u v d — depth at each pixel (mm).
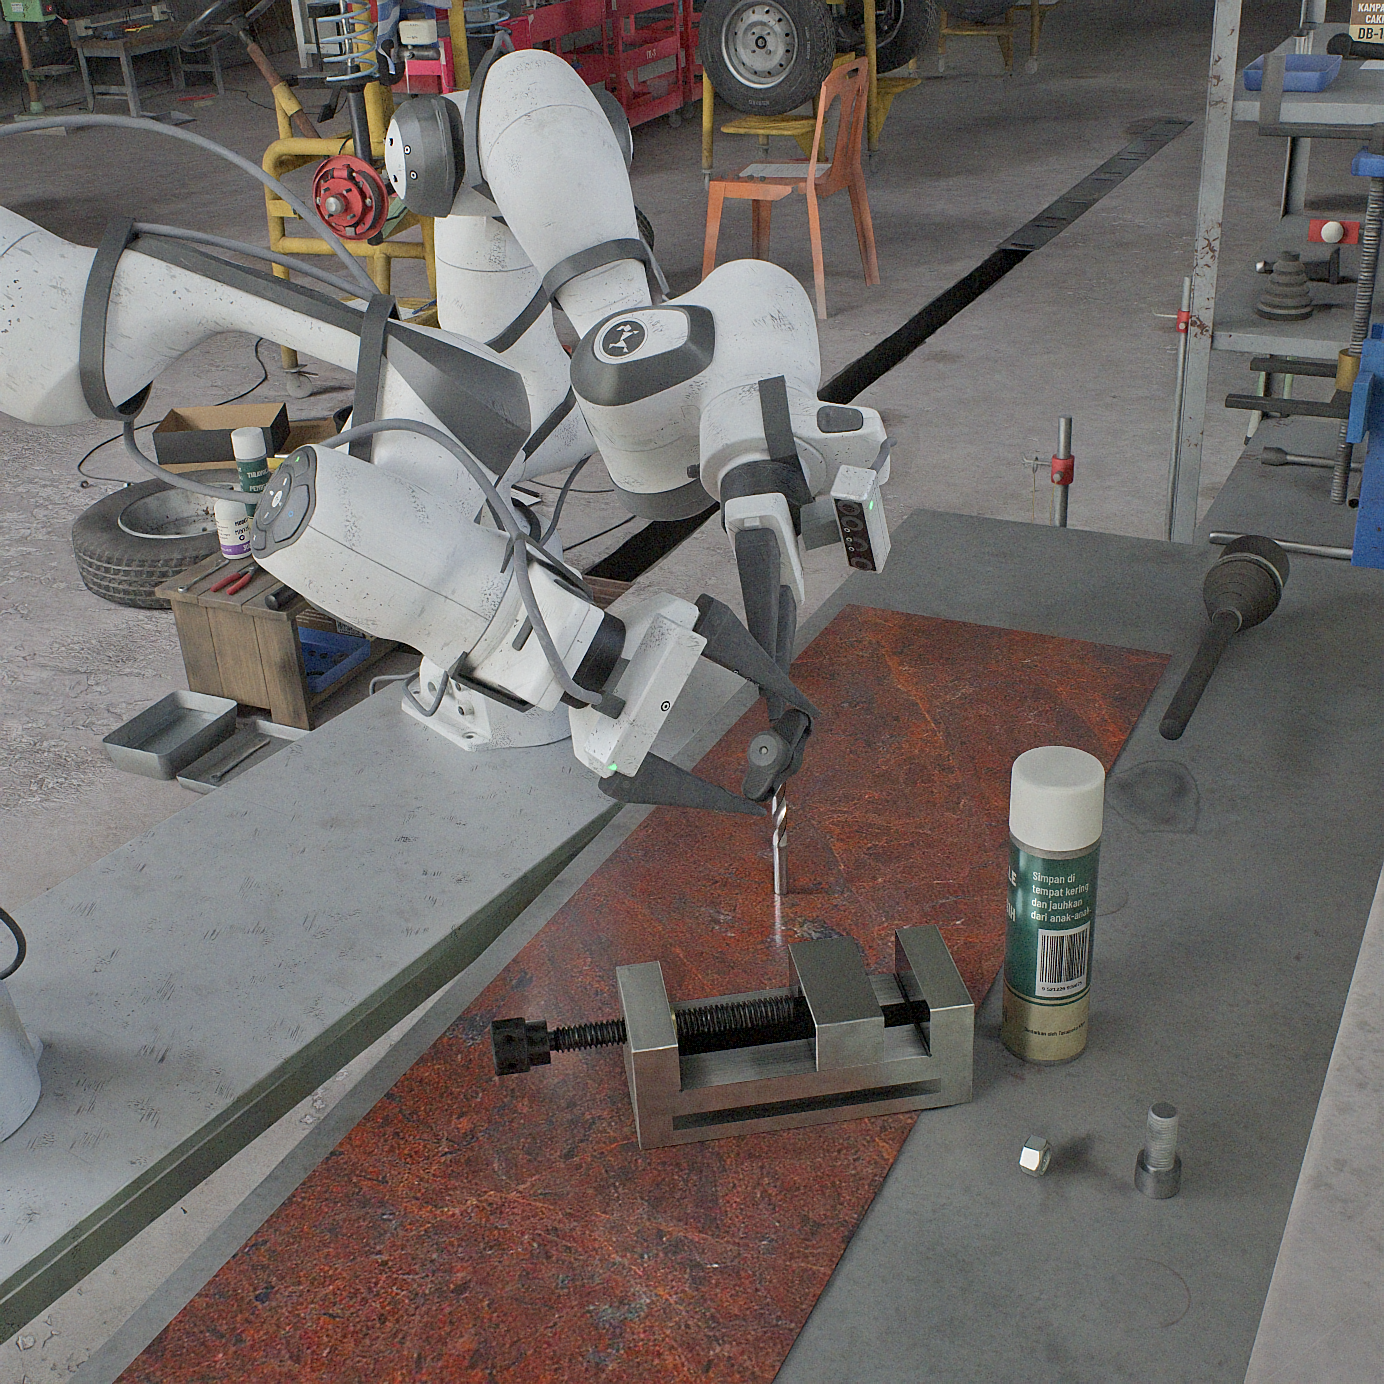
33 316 1011
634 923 1498
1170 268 6436
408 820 1770
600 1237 1180
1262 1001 1367
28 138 10241
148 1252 2350
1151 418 5027
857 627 1984
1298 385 5214
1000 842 1580
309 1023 1487
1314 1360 579
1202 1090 1281
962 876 1535
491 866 1687
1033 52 10335
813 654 1930
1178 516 2828
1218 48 2491
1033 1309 1110
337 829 1762
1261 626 1941
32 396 1028
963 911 1489
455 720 1933
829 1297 1127
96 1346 2212
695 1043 1294
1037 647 1917
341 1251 1181
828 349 5775
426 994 1591
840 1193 1204
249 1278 1163
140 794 3431
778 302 1243
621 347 1235
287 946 1588
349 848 1729
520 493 4736
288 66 12334
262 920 1627
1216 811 1612
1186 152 8215
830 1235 1170
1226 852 1552
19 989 1552
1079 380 5360
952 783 1674
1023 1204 1190
